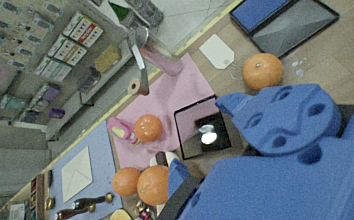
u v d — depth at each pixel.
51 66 1.764
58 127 2.312
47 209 0.542
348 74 0.226
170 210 0.065
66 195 0.517
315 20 0.261
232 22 0.346
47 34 1.572
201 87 0.350
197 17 1.608
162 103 0.398
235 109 0.085
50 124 2.476
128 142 0.390
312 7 0.267
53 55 1.756
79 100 2.151
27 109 2.110
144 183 0.247
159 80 0.421
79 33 1.600
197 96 0.350
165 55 0.334
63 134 2.538
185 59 0.391
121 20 1.741
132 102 0.457
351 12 0.239
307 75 0.253
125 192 0.335
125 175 0.341
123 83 2.002
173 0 1.863
